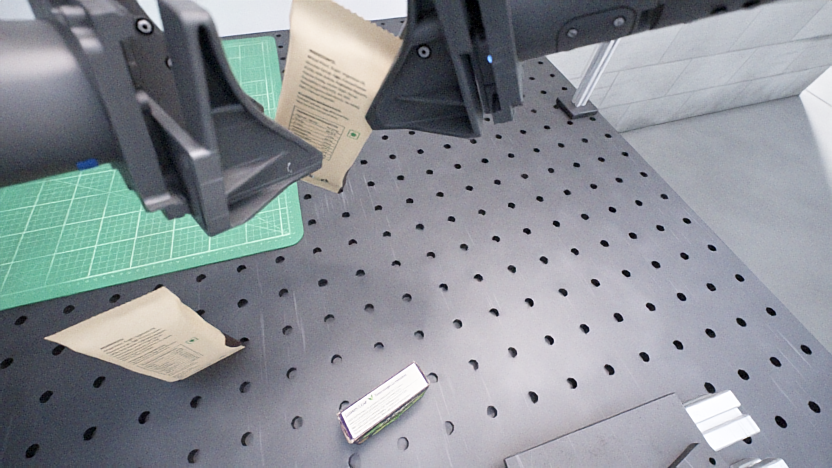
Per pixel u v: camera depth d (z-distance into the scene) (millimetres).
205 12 112
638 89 1605
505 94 168
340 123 238
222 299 439
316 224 510
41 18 137
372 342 415
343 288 453
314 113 232
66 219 497
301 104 227
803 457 362
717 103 1911
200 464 341
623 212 542
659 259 495
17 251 465
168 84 198
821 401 394
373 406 312
